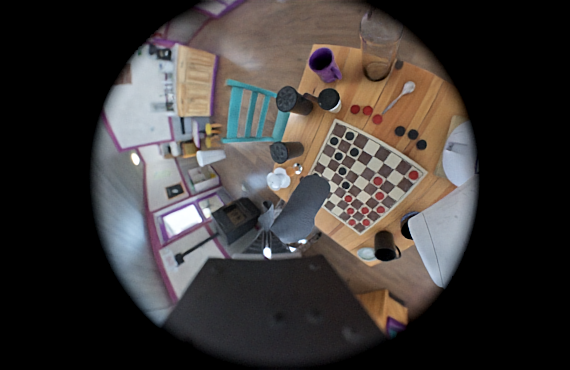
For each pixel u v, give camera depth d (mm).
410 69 167
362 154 335
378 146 296
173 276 1214
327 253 1549
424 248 108
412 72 167
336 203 450
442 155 180
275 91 1233
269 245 112
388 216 336
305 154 484
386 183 309
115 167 1118
